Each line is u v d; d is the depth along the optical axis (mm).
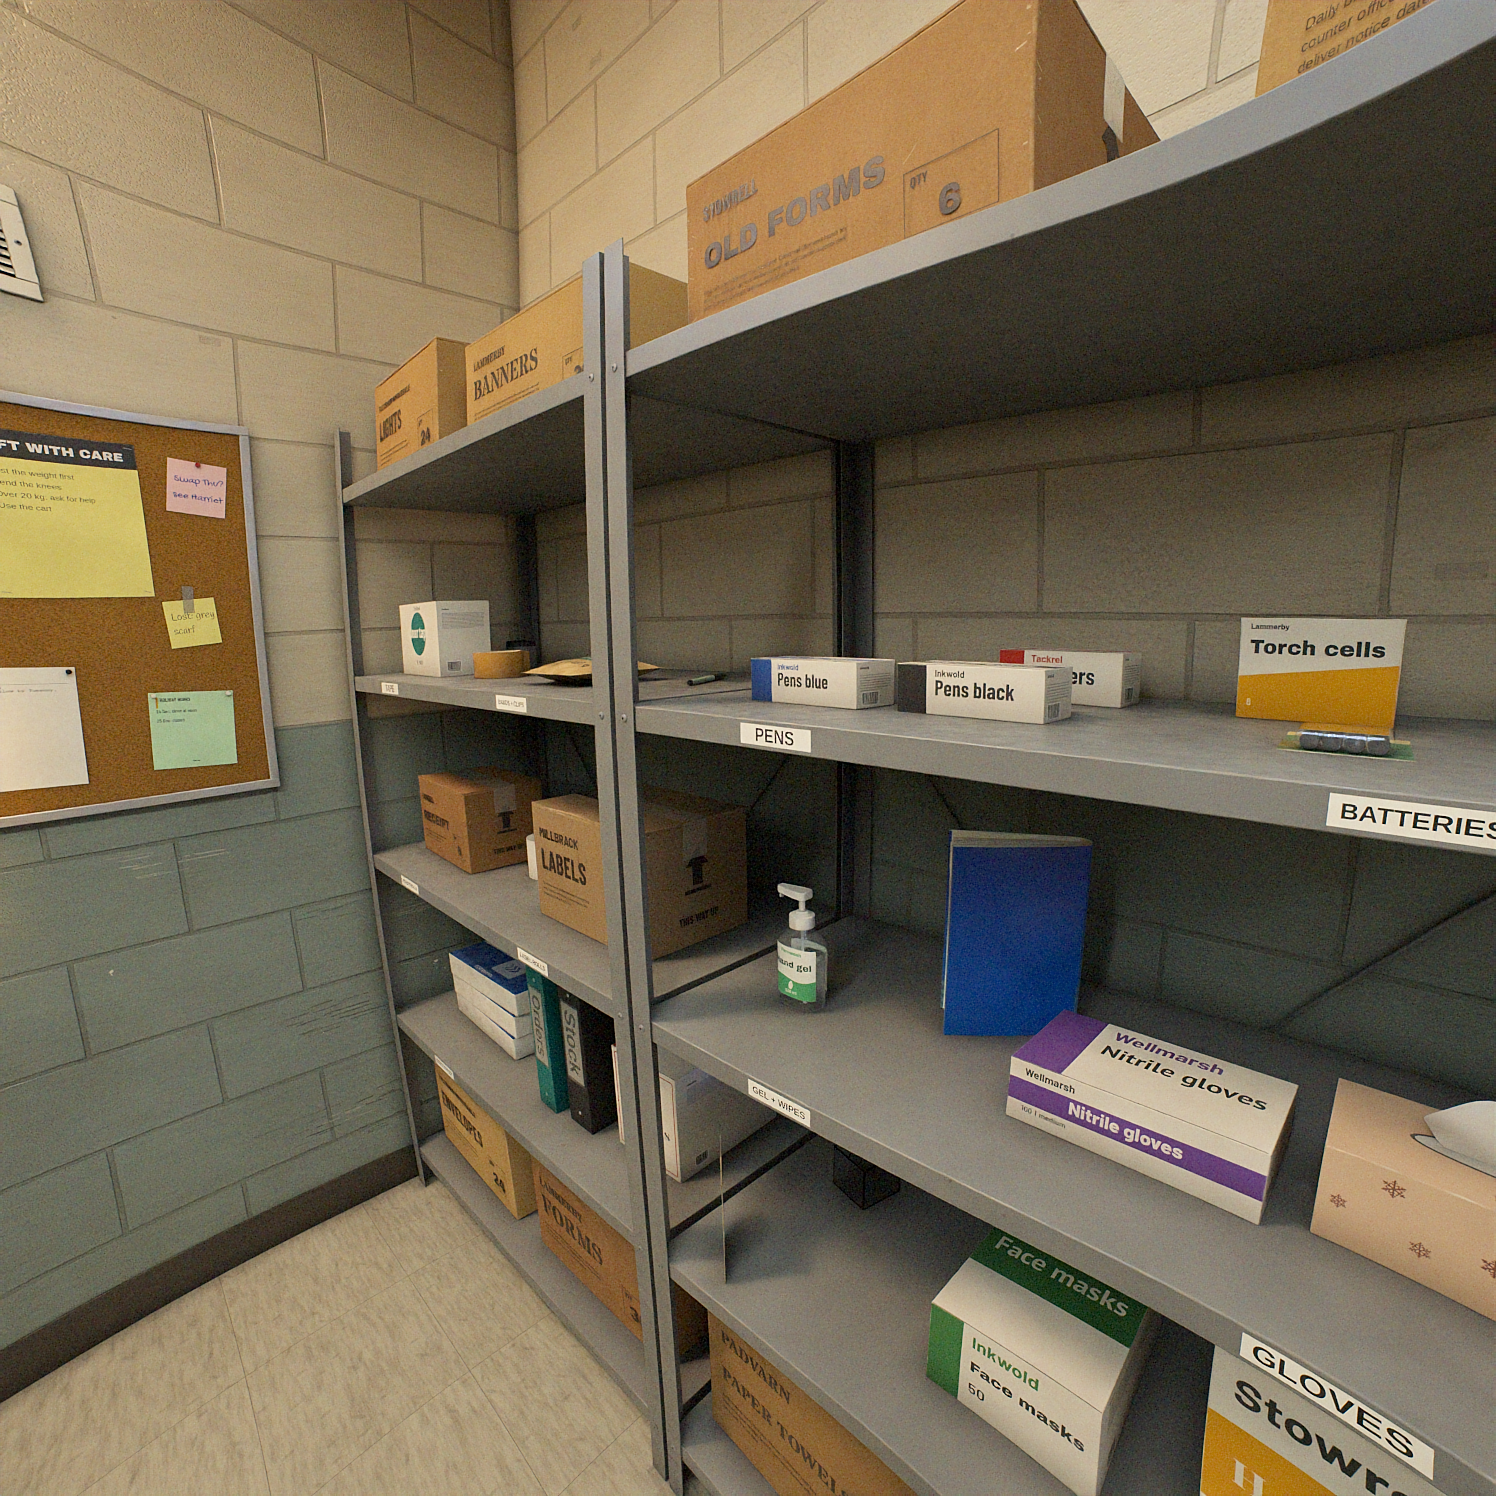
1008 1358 740
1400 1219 514
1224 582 834
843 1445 883
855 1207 1112
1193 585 859
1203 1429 759
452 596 1762
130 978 1344
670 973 1074
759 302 663
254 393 1393
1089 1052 718
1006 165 536
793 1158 1232
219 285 1327
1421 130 383
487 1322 1405
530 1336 1376
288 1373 1296
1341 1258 532
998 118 534
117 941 1324
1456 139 393
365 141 1474
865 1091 785
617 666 879
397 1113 1774
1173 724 669
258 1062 1527
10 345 1144
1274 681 687
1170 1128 610
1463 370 661
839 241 657
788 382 841
